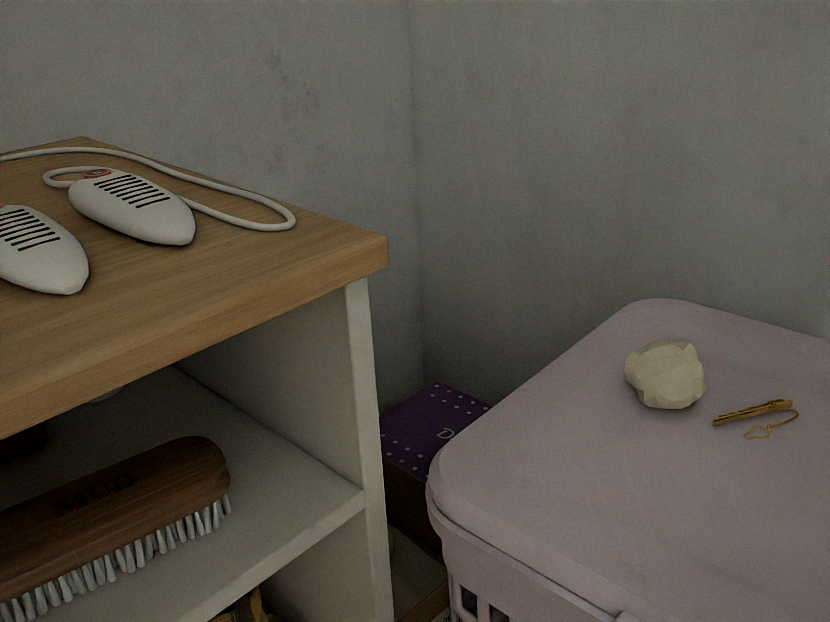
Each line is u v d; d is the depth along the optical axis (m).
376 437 0.475
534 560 0.412
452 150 0.926
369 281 0.983
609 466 0.466
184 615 0.399
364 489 0.483
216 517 0.453
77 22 0.625
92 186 0.420
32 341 0.306
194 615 0.403
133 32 0.662
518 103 0.831
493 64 0.836
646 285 0.800
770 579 0.382
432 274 1.037
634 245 0.793
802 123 0.634
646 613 0.372
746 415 0.499
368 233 0.401
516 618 0.456
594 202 0.808
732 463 0.460
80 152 0.582
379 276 0.995
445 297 1.035
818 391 0.530
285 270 0.361
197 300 0.335
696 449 0.473
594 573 0.392
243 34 0.742
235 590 0.421
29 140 0.625
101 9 0.636
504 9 0.800
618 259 0.813
